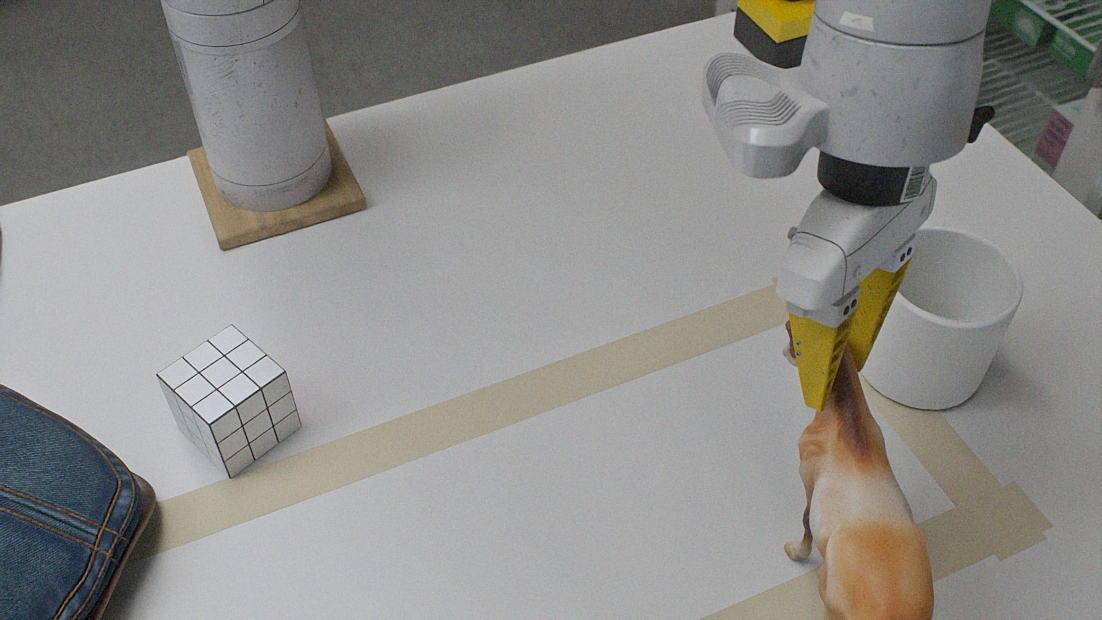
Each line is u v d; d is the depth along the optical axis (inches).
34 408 25.11
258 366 25.82
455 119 36.01
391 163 34.46
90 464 24.15
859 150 17.45
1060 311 30.05
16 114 84.79
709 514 25.62
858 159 17.54
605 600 24.11
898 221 19.41
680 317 29.92
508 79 37.54
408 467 26.55
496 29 92.64
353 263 31.39
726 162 34.47
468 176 34.02
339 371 28.63
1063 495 25.93
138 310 30.14
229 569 24.64
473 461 26.67
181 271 31.18
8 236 32.21
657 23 93.25
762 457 26.73
